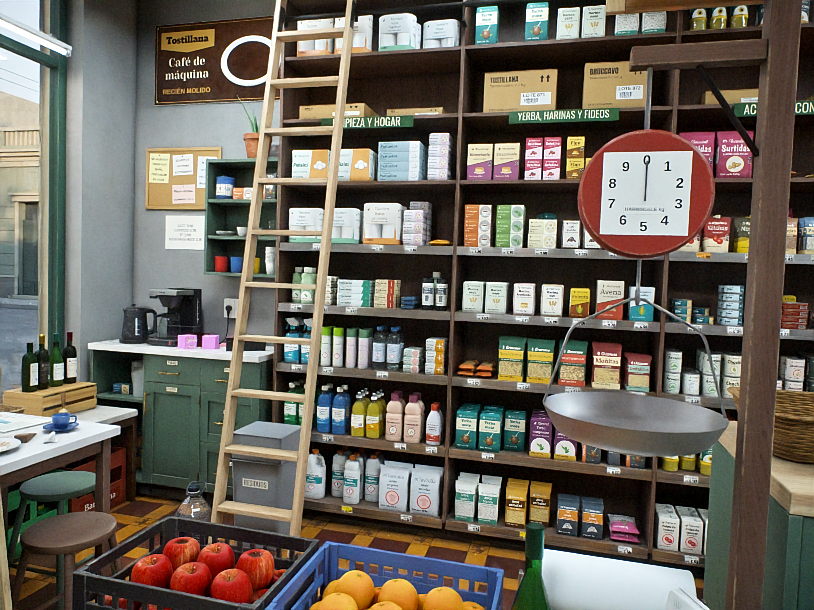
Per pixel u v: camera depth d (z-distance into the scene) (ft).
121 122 12.510
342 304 10.600
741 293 8.952
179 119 12.625
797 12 2.802
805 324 8.734
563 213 10.603
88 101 11.627
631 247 3.017
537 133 10.669
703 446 2.771
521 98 9.855
